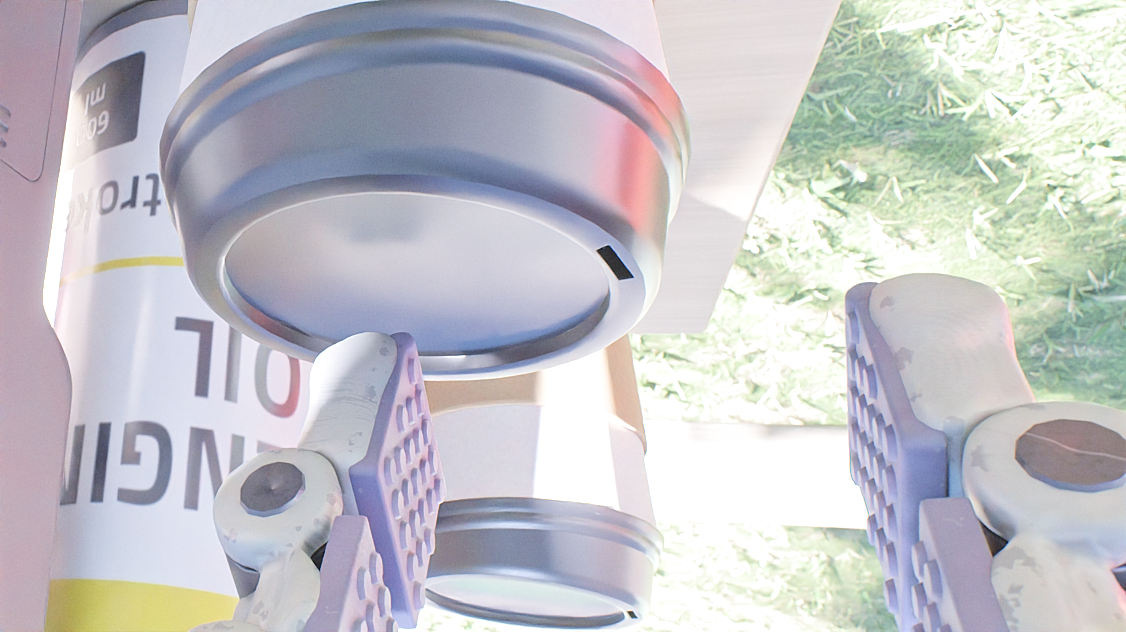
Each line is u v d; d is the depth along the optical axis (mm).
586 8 116
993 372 101
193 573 218
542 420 255
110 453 229
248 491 124
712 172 303
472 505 252
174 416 229
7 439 204
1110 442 90
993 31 1125
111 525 224
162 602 216
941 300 109
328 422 130
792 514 1160
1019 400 98
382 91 114
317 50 117
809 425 1184
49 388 216
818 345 1719
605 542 247
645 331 389
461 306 142
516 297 137
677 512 1201
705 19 253
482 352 154
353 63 115
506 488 251
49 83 229
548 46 112
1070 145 1235
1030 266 1451
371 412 129
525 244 125
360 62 115
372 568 116
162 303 238
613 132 115
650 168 119
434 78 113
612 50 114
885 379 105
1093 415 93
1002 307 107
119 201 252
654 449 1220
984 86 1196
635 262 120
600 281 129
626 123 117
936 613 91
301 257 138
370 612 114
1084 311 1537
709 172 303
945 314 107
